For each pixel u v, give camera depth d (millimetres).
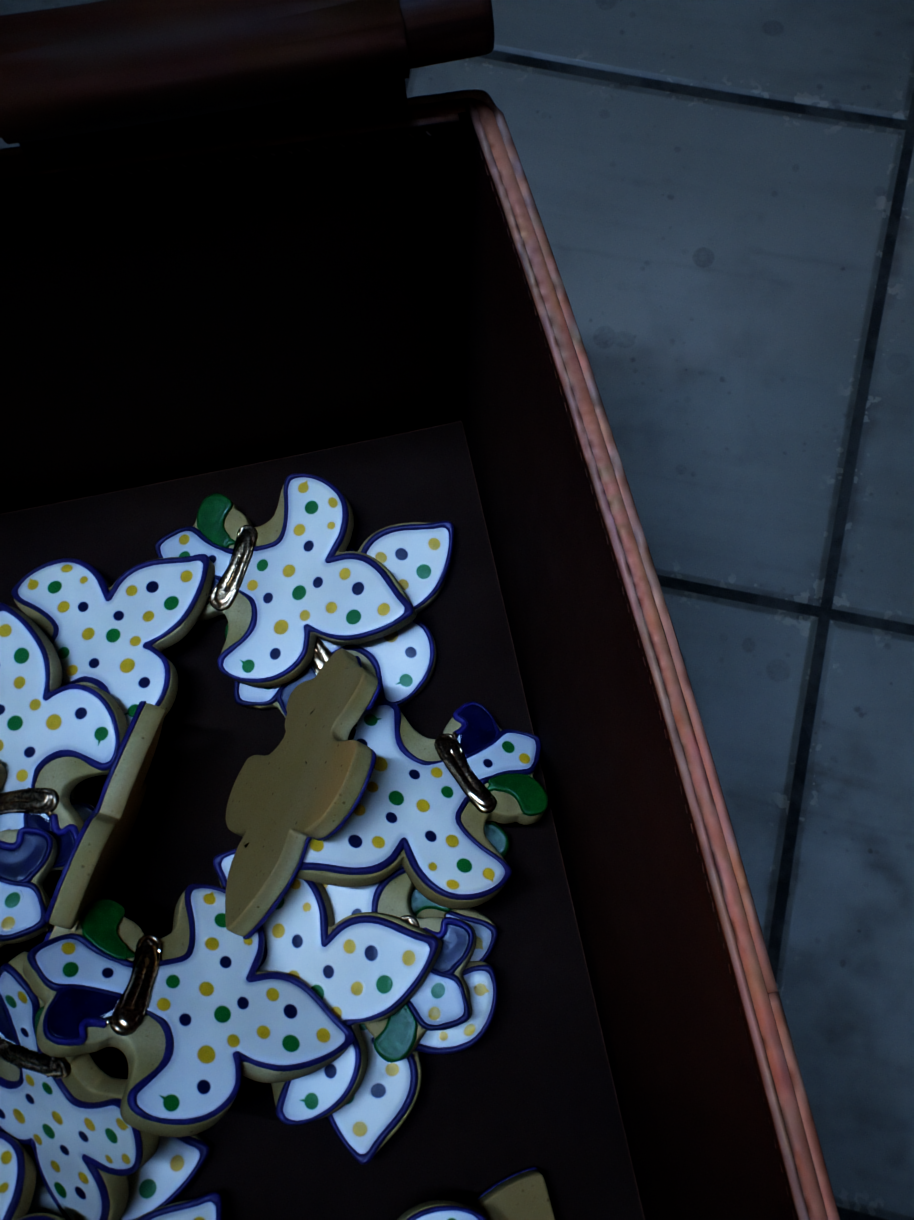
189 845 506
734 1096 326
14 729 480
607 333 556
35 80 310
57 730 476
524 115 576
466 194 390
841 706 523
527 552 446
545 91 578
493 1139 484
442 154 365
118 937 441
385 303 438
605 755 392
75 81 312
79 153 344
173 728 515
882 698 523
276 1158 483
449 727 501
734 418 548
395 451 538
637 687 336
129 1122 411
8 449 485
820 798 515
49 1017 416
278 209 377
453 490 534
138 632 500
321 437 528
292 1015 447
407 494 534
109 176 352
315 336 450
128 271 394
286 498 517
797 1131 297
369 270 416
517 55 582
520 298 358
